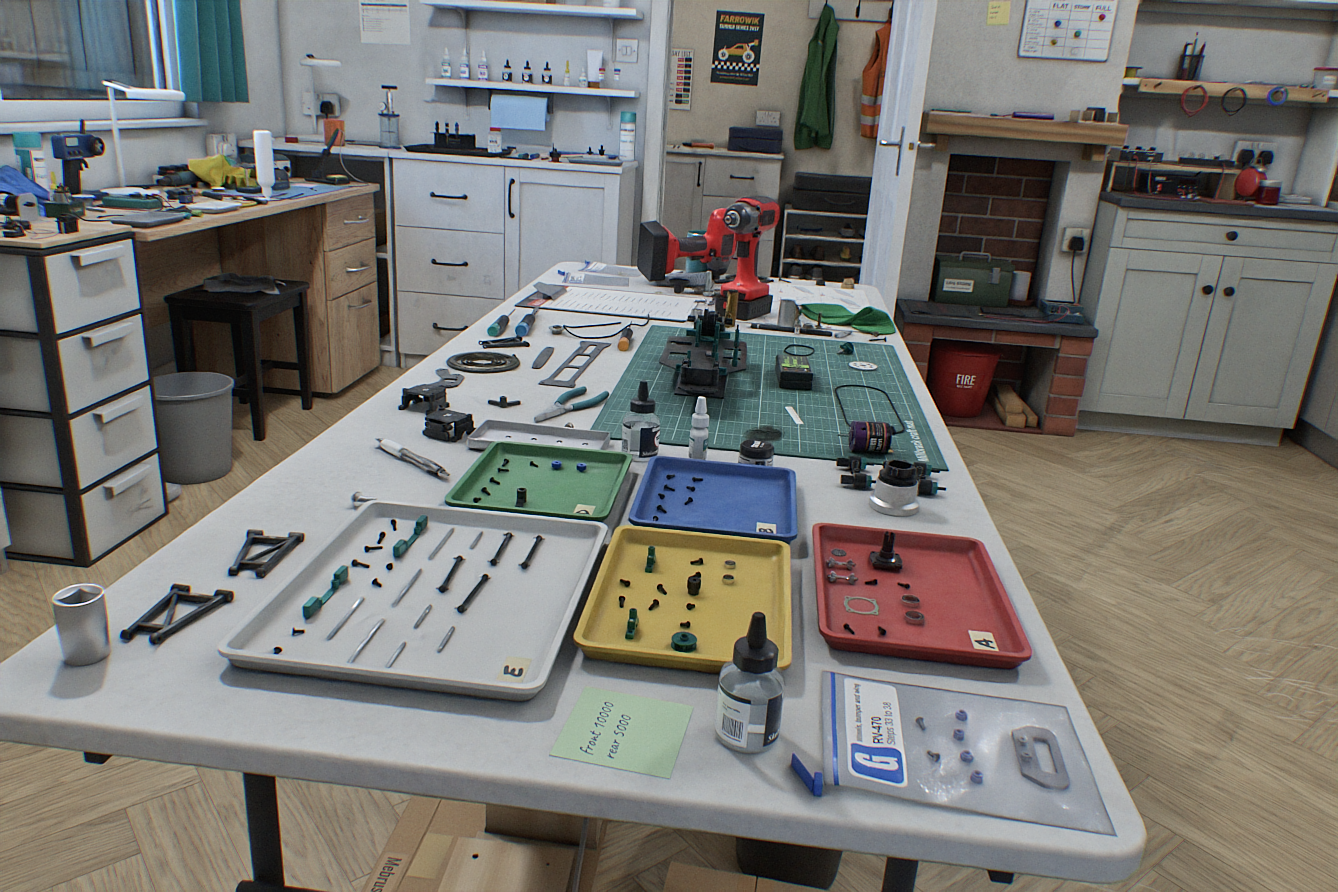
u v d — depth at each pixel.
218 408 2.730
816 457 1.117
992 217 3.889
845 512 0.977
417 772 0.578
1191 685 2.076
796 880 1.437
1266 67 3.628
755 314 1.804
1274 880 1.549
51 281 2.066
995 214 3.880
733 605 0.776
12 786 1.580
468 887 1.396
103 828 1.505
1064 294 3.746
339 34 3.973
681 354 1.521
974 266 3.729
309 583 0.766
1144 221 3.436
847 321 1.784
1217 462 3.474
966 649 0.708
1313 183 3.601
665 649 0.708
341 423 1.136
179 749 0.593
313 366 3.499
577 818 1.501
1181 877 1.543
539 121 3.869
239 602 0.743
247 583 0.771
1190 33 3.620
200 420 2.697
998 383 4.028
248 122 3.825
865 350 1.618
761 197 1.772
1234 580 2.572
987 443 3.521
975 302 3.775
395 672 0.638
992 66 3.516
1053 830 0.558
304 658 0.647
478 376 1.351
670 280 1.995
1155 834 1.633
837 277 6.398
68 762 1.641
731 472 1.039
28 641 1.972
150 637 0.680
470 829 1.542
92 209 2.592
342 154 3.726
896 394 1.380
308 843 1.501
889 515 0.976
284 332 3.469
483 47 3.925
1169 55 3.652
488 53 3.931
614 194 3.637
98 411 2.241
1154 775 1.781
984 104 3.560
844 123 6.116
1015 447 3.498
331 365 3.491
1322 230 3.372
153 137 3.254
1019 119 3.398
